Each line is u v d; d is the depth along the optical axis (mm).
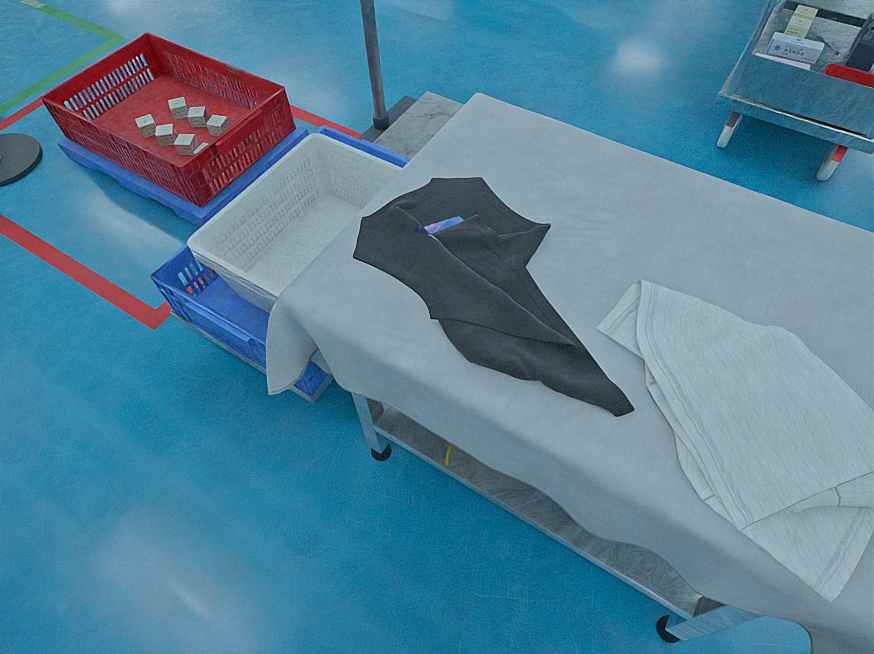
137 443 1343
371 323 767
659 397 692
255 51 2260
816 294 782
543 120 999
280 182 1413
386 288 801
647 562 989
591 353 736
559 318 765
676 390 685
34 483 1293
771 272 805
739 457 636
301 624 1124
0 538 1227
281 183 1417
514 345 738
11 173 1855
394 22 2362
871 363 721
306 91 2106
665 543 681
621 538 722
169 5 2472
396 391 791
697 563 658
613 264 818
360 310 781
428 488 1271
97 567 1190
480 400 697
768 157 1859
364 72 2166
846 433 630
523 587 1154
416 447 1114
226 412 1383
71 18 2425
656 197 892
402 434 1129
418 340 752
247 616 1134
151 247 1688
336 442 1335
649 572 980
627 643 1096
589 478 655
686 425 661
